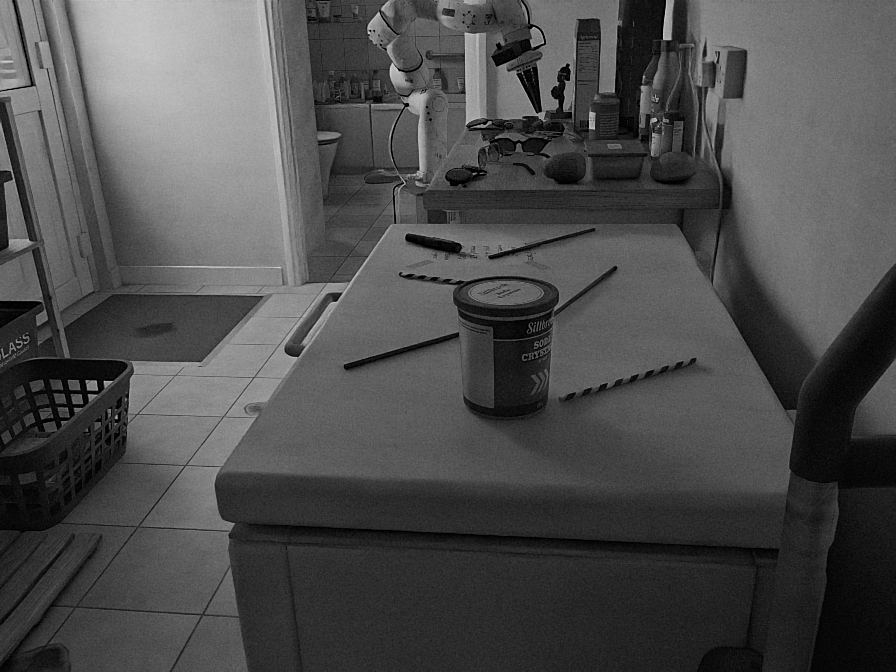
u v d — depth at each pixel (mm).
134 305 3717
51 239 3595
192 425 2633
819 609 736
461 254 1400
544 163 1633
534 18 3333
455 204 1617
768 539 710
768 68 1297
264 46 3492
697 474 736
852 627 913
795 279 1139
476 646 798
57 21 3485
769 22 1296
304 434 828
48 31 3507
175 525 2123
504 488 730
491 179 1692
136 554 2015
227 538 2064
